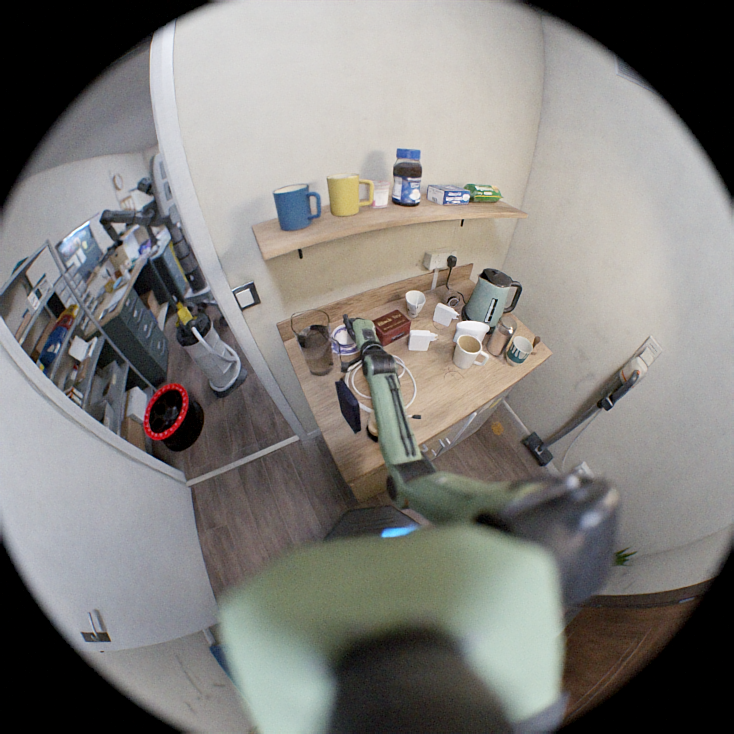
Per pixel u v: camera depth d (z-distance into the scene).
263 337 0.840
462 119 0.481
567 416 1.145
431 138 0.524
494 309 0.823
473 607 0.074
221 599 0.902
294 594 0.087
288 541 1.190
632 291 0.575
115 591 0.305
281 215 0.446
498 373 0.797
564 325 0.995
